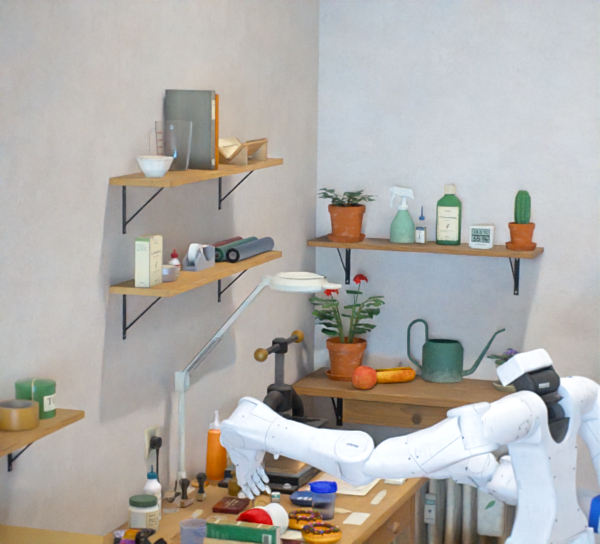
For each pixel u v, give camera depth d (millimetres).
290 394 4976
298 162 5756
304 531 4358
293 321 5808
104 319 4370
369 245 5728
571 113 5641
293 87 5660
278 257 5108
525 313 5783
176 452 4886
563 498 3802
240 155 4806
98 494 4401
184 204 4829
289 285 4503
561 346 5758
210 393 5111
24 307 3953
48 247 4049
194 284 4486
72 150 4138
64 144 4096
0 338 3852
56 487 4168
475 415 3618
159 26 4587
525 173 5717
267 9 5377
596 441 3958
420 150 5823
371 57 5833
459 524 5889
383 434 6006
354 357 5782
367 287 5951
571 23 5600
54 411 3875
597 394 3959
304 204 5843
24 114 3895
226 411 5249
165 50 4635
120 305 4459
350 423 6040
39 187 3987
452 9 5721
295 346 5845
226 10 5044
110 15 4294
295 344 5844
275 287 4530
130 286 4386
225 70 5066
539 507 3795
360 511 4655
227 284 5191
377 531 4709
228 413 5267
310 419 5067
